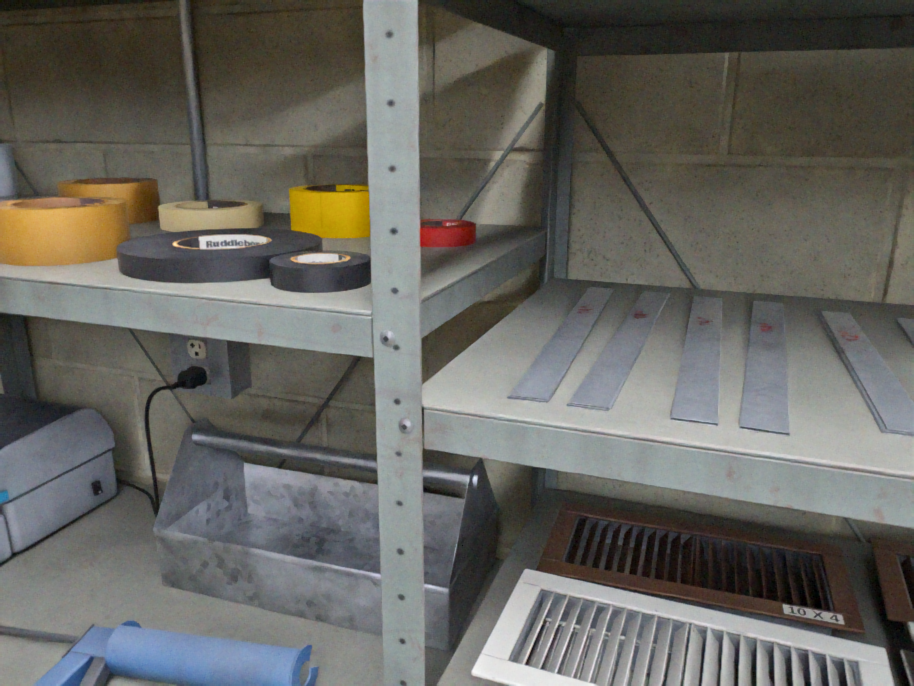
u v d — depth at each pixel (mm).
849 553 824
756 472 424
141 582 967
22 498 1012
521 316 711
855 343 617
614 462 453
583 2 630
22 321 1233
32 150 1155
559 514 844
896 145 757
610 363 563
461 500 1011
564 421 463
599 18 728
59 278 581
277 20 955
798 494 419
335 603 875
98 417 1123
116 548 1043
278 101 986
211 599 933
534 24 686
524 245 770
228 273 568
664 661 574
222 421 1171
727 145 815
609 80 835
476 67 883
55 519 1067
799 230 809
